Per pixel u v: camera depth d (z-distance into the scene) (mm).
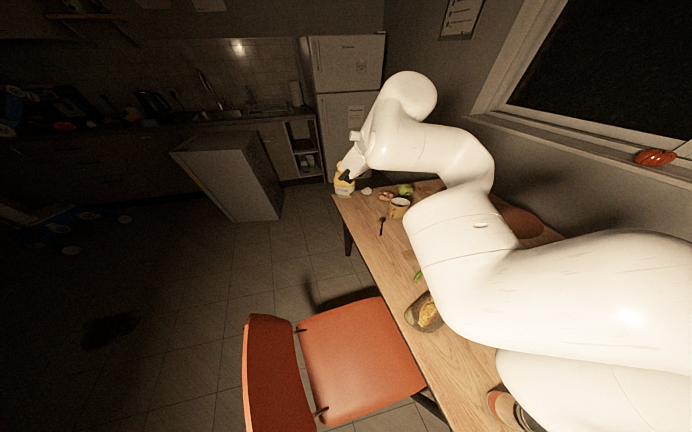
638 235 88
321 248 1649
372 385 653
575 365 143
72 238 1802
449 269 149
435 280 160
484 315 124
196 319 1229
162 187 1979
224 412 908
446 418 402
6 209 1381
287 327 694
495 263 133
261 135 1777
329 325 800
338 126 1829
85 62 1492
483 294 126
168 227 1890
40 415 913
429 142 234
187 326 1198
